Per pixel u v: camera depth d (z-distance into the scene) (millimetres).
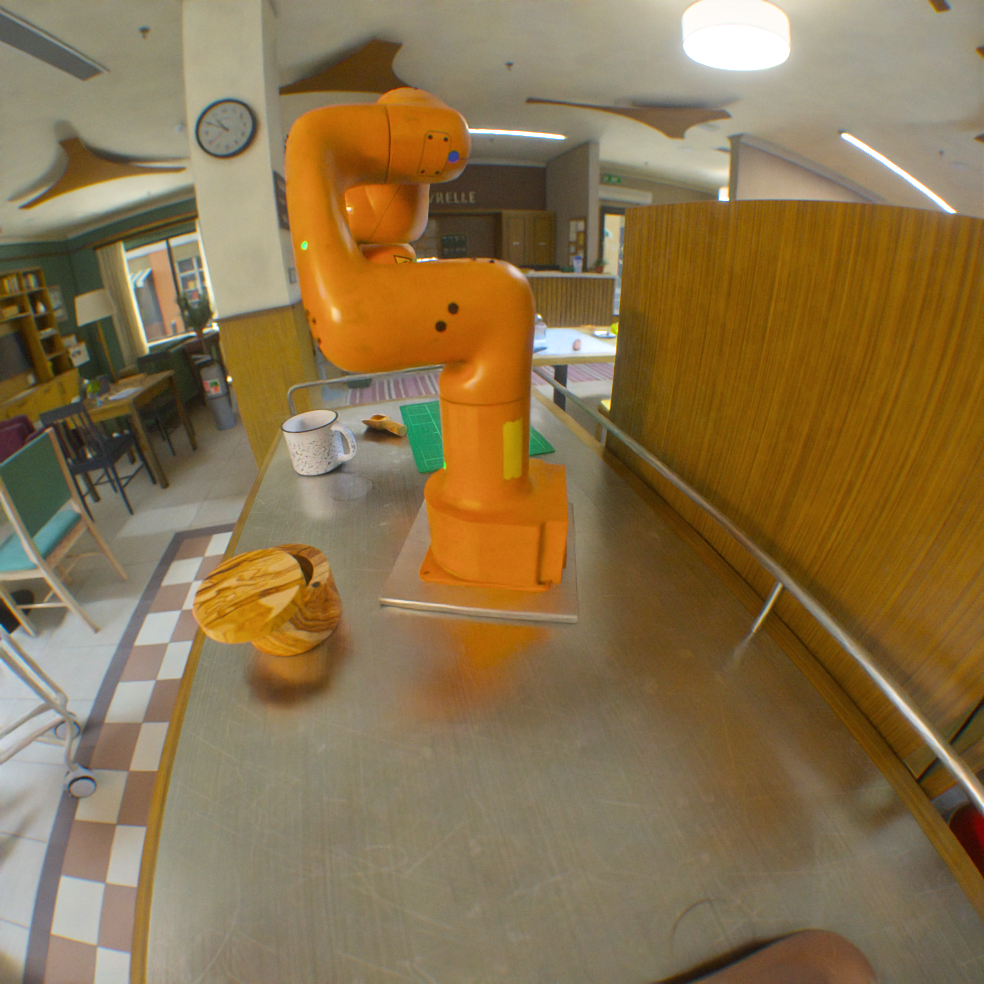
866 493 241
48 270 3777
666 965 131
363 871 190
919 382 183
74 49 803
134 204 3972
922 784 172
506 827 215
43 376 3843
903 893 116
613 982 129
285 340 1955
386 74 2090
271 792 229
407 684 311
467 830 214
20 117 1050
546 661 326
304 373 2087
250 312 1817
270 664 323
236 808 215
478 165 5264
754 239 290
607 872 185
